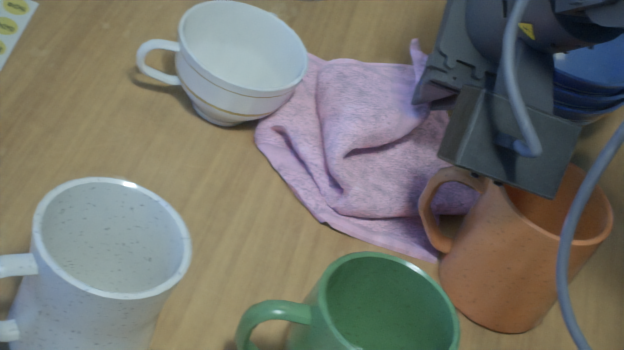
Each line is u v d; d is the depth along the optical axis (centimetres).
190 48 84.2
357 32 97.6
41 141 76.7
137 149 79.2
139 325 61.6
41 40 83.4
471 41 74.1
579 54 98.2
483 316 78.2
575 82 87.8
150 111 82.3
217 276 74.0
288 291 75.2
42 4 86.1
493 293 76.7
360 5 100.5
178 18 90.5
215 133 83.0
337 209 80.2
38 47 82.7
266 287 74.8
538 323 80.3
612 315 84.5
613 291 86.4
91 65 83.4
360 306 71.5
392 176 83.6
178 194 77.7
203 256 74.7
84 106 80.3
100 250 66.8
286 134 83.6
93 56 84.1
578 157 96.4
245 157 82.4
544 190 68.4
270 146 82.9
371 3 101.3
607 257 88.8
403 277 69.2
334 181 81.1
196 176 79.4
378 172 83.2
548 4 64.4
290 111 82.9
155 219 64.4
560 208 80.4
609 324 83.7
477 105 66.6
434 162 86.3
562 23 64.5
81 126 78.9
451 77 74.3
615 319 84.3
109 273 68.1
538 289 75.9
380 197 81.0
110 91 82.2
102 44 85.4
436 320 68.7
